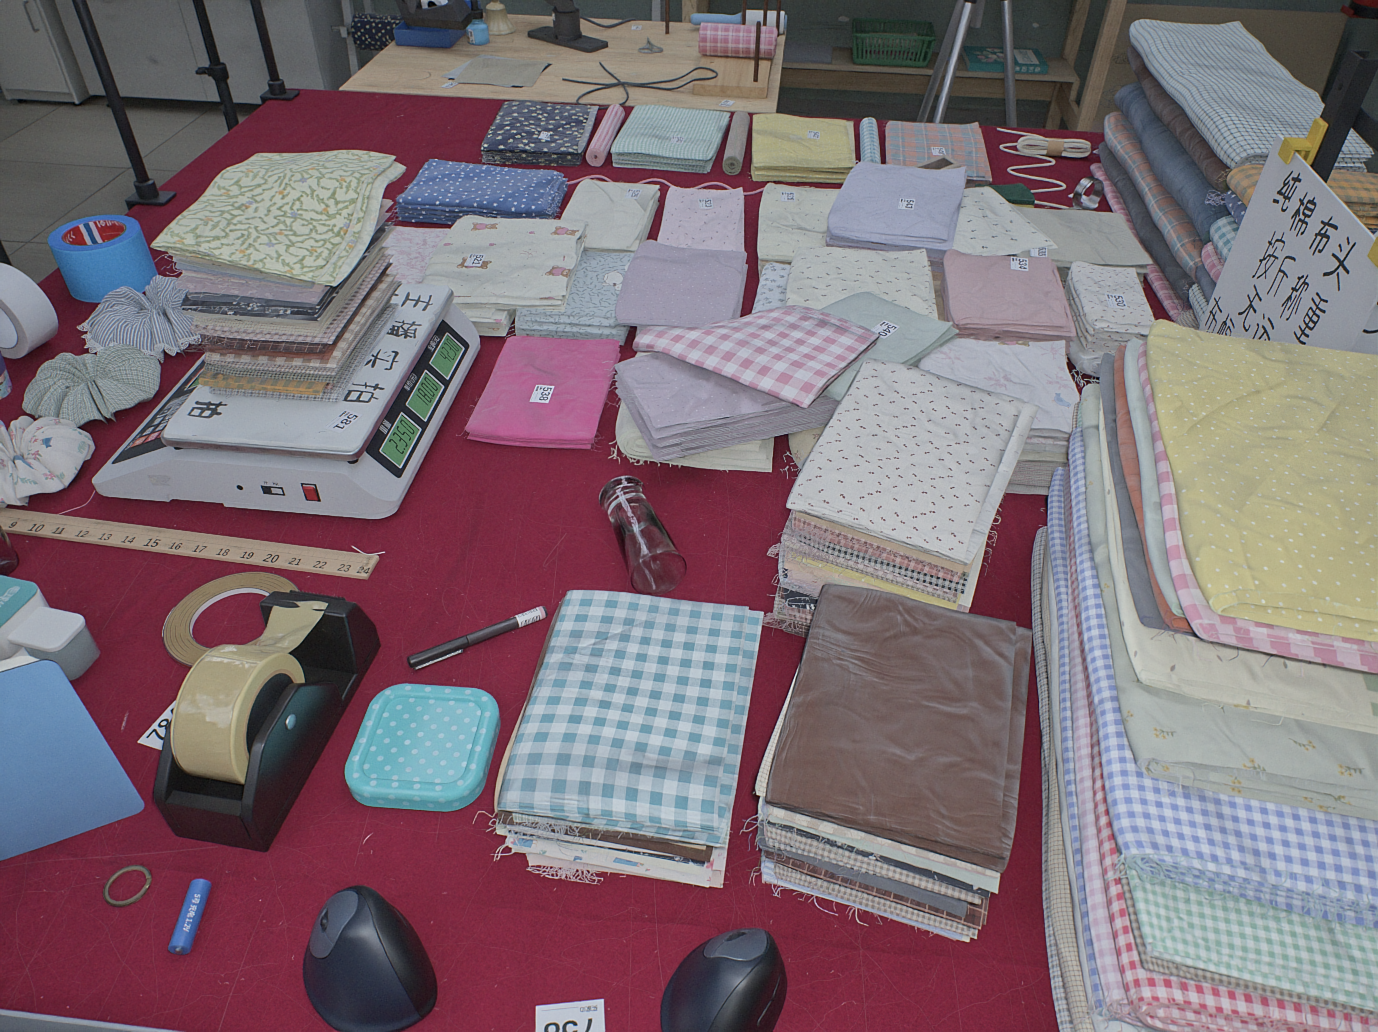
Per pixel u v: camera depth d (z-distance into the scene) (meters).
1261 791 0.558
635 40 2.319
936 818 0.634
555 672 0.762
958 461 0.856
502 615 0.935
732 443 1.067
